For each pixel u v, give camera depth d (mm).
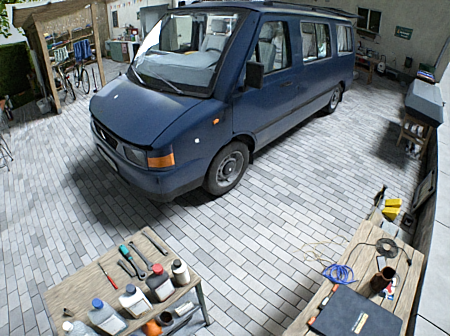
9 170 3109
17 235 2119
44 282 1733
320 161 3208
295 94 2858
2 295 1575
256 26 1997
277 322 1615
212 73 2044
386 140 3690
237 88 2070
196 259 2100
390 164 3149
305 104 3176
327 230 2317
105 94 2549
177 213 2528
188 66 2172
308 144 3534
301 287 1848
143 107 2110
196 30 3393
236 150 2519
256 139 2663
